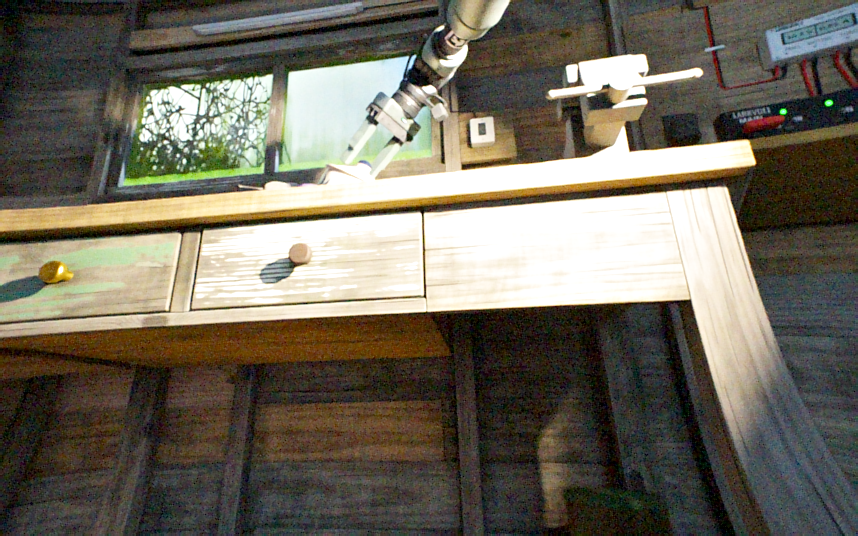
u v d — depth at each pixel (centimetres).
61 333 73.4
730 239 60.7
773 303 111.3
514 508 105.9
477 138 131.0
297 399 122.9
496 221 67.0
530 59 146.2
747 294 58.2
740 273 59.1
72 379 135.5
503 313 120.7
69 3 181.4
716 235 61.1
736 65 126.5
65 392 134.7
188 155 347.8
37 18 188.5
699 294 59.0
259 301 68.9
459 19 71.4
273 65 160.5
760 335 56.5
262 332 80.2
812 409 103.7
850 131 81.0
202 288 71.3
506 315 120.4
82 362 108.1
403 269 66.7
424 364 119.6
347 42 156.3
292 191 71.3
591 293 61.3
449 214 68.6
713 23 131.8
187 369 130.5
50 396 132.9
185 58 165.1
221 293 70.5
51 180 162.3
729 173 62.3
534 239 65.1
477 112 143.4
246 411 118.8
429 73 89.9
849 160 87.7
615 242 63.0
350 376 122.1
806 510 51.3
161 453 124.2
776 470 52.4
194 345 90.8
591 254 63.0
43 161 165.1
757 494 51.9
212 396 127.1
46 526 123.5
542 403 111.6
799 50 121.1
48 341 83.0
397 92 91.7
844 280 110.9
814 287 111.2
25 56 183.4
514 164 134.6
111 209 75.9
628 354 103.3
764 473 52.4
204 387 128.2
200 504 118.0
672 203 63.5
